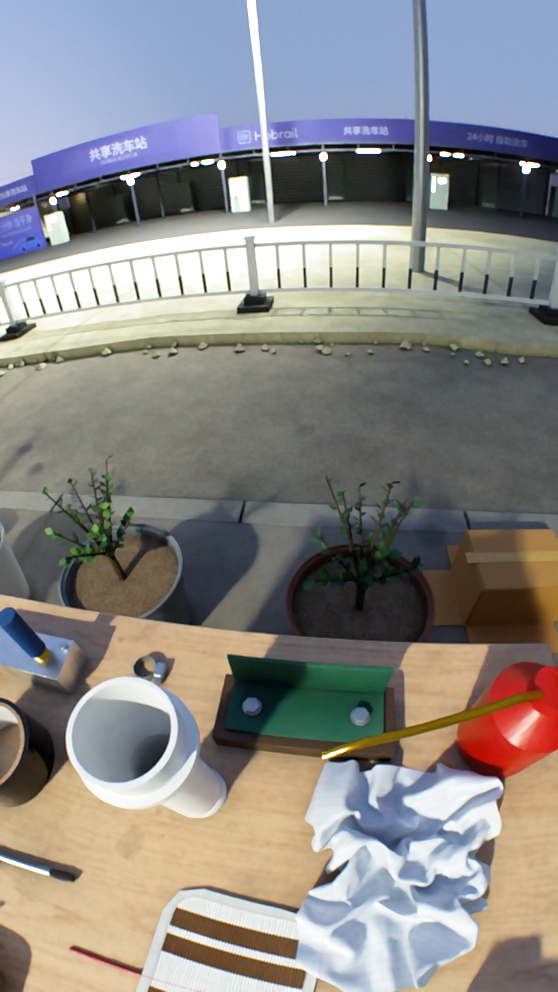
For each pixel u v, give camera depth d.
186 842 0.267
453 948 0.169
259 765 0.312
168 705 0.190
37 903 0.223
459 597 1.360
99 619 0.437
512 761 0.238
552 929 0.174
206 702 0.359
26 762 0.280
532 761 0.231
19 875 0.239
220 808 0.287
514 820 0.245
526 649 0.356
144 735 0.239
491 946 0.178
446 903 0.195
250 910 0.223
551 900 0.191
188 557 1.662
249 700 0.324
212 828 0.275
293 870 0.246
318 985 0.179
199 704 0.358
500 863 0.223
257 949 0.201
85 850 0.261
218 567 1.610
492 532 1.314
